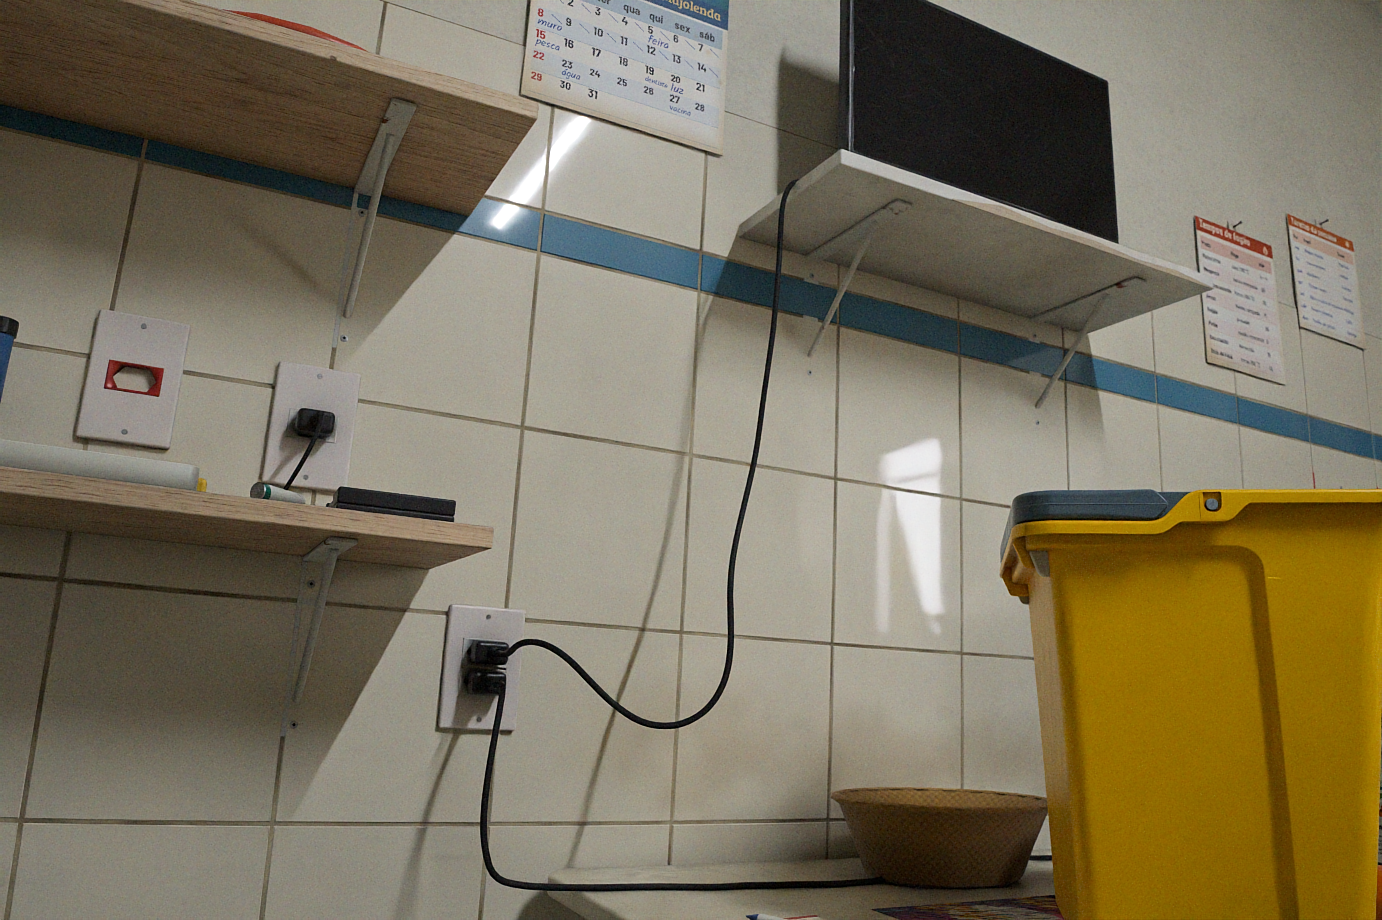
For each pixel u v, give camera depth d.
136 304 0.921
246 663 0.909
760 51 1.319
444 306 1.057
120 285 0.917
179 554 0.900
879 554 1.253
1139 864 0.672
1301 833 0.645
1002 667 1.311
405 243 1.050
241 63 0.823
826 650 1.193
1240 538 0.685
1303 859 0.642
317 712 0.929
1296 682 0.661
